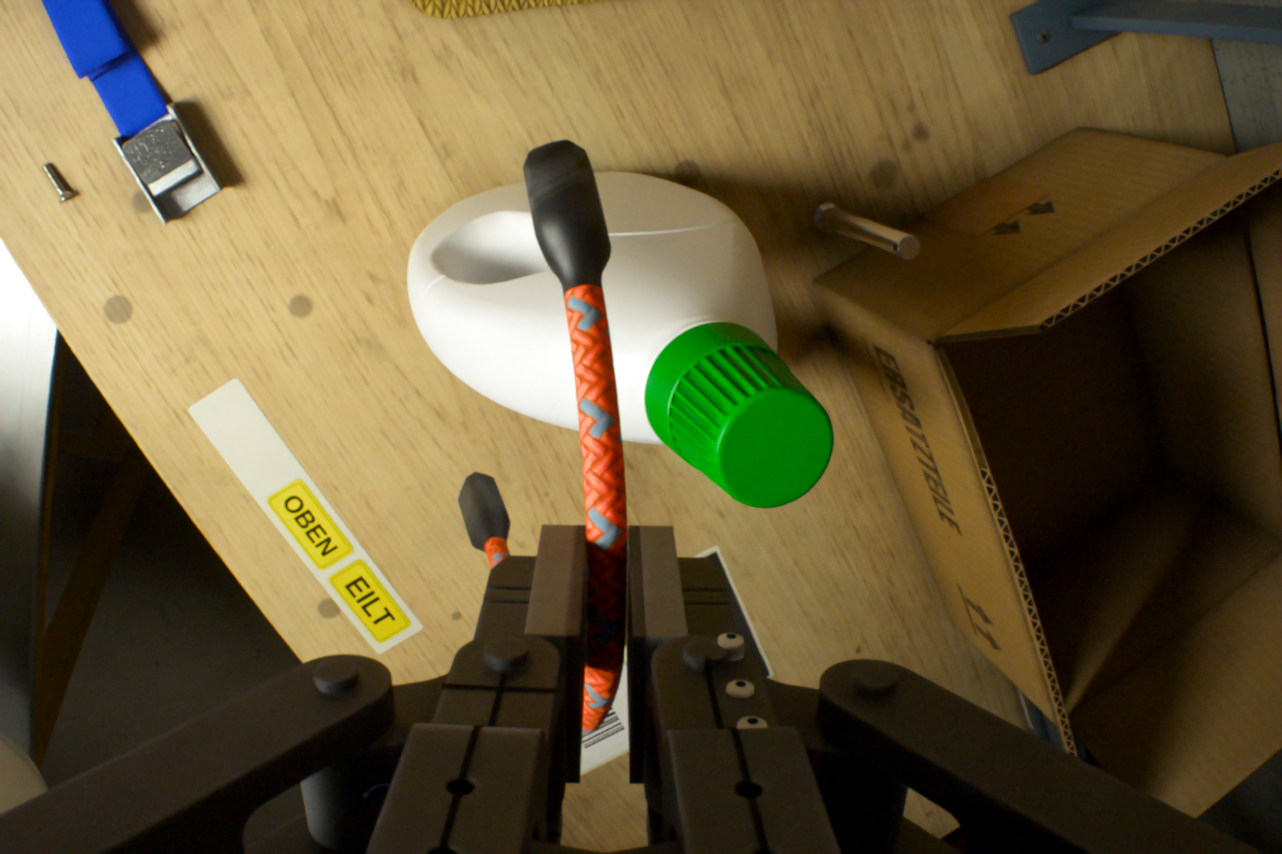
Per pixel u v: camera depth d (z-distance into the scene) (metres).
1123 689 0.535
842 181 0.525
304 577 0.525
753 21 0.484
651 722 0.115
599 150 0.488
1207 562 0.572
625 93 0.481
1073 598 0.607
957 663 0.665
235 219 0.455
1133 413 0.626
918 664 0.656
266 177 0.453
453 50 0.454
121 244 0.445
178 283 0.458
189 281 0.459
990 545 0.491
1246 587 0.542
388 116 0.458
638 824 0.642
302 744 0.098
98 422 1.042
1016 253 0.457
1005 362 0.585
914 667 0.656
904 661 0.651
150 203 0.430
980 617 0.574
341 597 0.534
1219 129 0.576
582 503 0.551
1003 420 0.599
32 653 0.594
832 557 0.606
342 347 0.489
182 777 0.091
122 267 0.448
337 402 0.498
